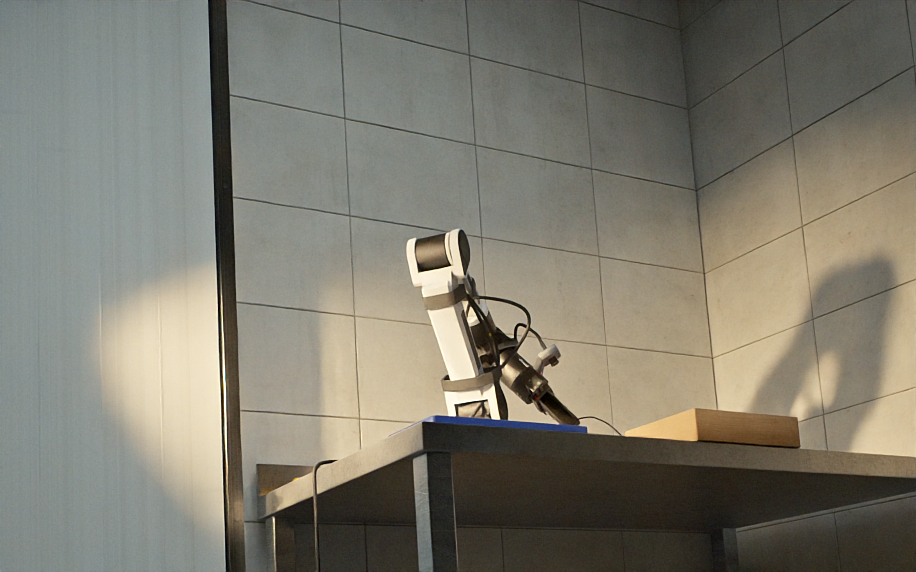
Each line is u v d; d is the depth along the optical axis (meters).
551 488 1.929
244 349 2.145
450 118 2.451
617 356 2.563
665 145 2.734
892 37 2.287
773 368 2.536
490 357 2.139
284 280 2.206
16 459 1.857
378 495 1.907
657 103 2.743
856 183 2.354
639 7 2.765
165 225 2.040
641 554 2.506
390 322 2.302
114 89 2.036
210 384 2.033
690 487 1.994
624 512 2.242
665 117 2.748
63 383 1.912
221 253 2.078
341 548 2.173
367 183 2.328
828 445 2.400
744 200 2.624
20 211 1.923
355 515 2.101
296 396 2.179
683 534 2.570
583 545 2.437
